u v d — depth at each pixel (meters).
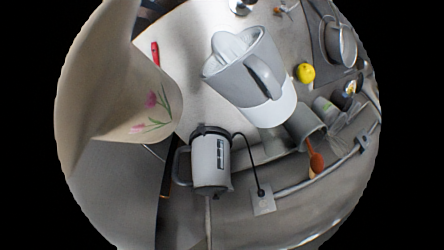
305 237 0.161
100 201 0.132
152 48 0.233
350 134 0.311
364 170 0.147
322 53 0.241
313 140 0.340
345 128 0.349
